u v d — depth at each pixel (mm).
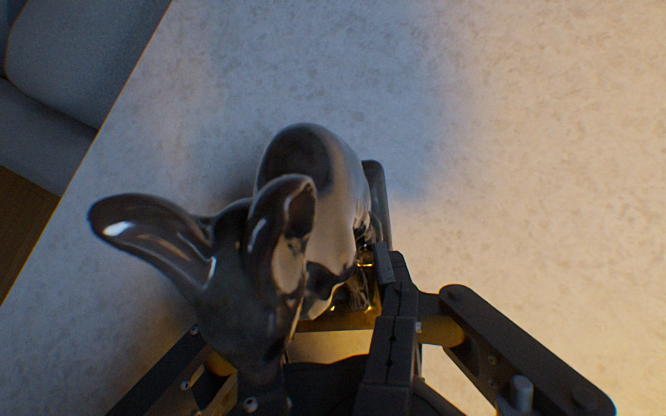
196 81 238
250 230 62
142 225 61
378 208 190
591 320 175
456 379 180
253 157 221
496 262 187
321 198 109
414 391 93
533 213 188
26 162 526
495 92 204
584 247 182
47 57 373
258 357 69
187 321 208
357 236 158
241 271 67
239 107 229
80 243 229
